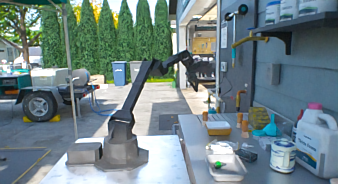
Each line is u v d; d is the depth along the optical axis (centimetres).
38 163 283.7
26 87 452.8
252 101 163.2
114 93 762.4
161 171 79.4
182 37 789.8
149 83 987.8
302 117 86.2
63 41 1084.9
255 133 112.2
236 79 192.1
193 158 94.2
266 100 143.7
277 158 81.5
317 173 77.6
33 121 460.6
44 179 75.9
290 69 116.6
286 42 112.6
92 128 411.6
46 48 1066.0
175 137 110.5
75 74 520.2
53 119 457.4
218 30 251.1
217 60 259.1
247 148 102.6
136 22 1093.7
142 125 422.3
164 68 102.3
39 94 444.4
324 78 92.2
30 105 451.0
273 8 102.5
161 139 108.4
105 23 1070.6
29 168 270.3
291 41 112.6
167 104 586.4
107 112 520.3
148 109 539.4
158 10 1078.6
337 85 85.3
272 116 117.8
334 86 86.8
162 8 1074.3
